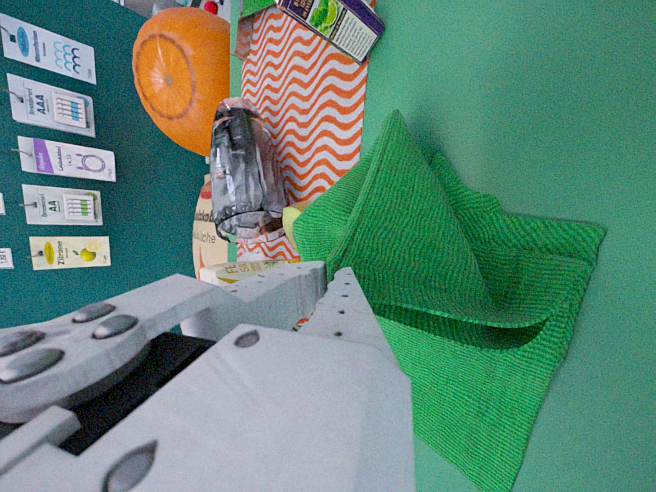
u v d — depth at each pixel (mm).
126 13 622
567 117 101
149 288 56
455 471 145
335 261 98
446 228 111
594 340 99
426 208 113
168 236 773
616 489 96
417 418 159
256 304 70
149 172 712
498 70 118
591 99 96
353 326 56
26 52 480
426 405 153
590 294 99
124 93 647
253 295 71
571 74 100
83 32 581
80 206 563
